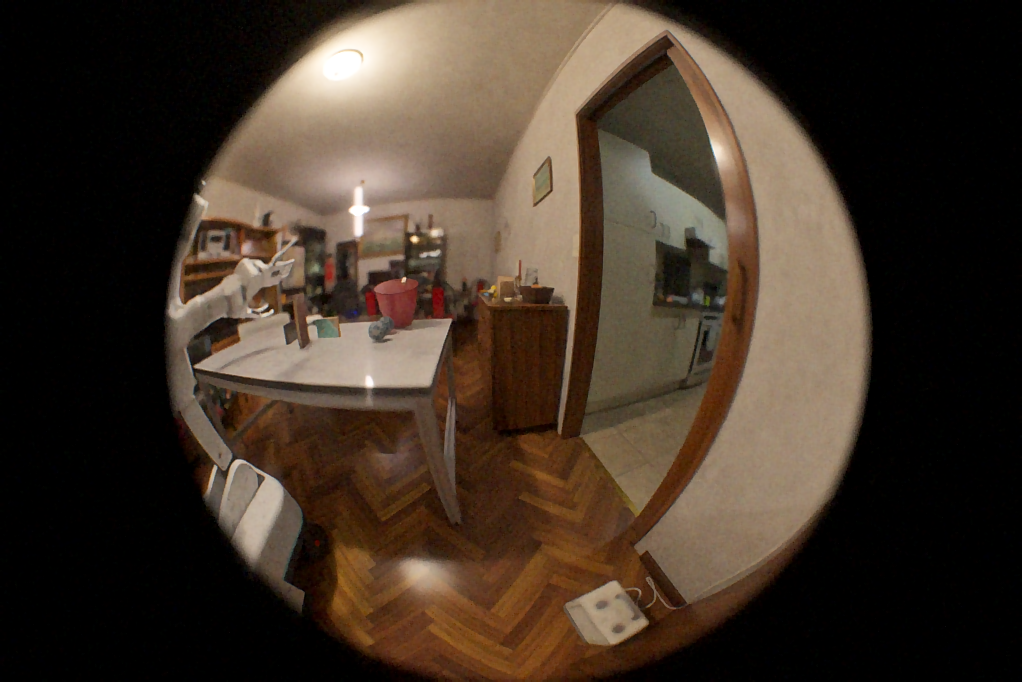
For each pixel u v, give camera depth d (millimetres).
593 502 809
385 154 1788
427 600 296
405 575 378
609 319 1332
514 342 1159
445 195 3704
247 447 499
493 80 879
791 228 132
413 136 1572
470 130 1653
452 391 1373
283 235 1827
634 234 1220
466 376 2183
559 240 1250
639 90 655
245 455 442
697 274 2237
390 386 462
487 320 1216
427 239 3894
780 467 145
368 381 467
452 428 1060
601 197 943
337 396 441
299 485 558
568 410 1236
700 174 1477
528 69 746
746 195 213
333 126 850
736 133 147
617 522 670
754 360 276
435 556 505
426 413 511
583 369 1181
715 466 331
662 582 285
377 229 3716
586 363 1175
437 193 3543
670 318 1489
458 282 4529
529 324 1153
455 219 4135
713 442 359
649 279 1338
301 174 1335
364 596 205
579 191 928
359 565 336
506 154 2265
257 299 1596
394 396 470
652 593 267
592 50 368
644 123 1041
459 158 2297
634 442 1209
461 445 1216
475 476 985
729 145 203
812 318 123
